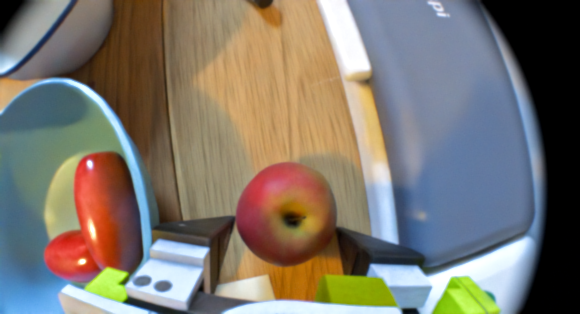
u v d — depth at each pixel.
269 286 0.174
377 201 0.142
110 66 0.191
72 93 0.127
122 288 0.082
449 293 0.065
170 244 0.091
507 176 0.086
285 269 0.175
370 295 0.060
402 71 0.094
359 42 0.107
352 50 0.107
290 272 0.174
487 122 0.088
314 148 0.173
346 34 0.107
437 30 0.091
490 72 0.087
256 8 0.179
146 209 0.112
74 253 0.142
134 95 0.188
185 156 0.183
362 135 0.146
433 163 0.092
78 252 0.142
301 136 0.174
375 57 0.102
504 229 0.087
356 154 0.170
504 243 0.095
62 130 0.167
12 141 0.149
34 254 0.177
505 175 0.086
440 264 0.095
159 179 0.185
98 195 0.123
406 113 0.095
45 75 0.159
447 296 0.066
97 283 0.082
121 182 0.136
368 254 0.089
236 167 0.179
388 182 0.134
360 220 0.170
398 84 0.095
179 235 0.092
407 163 0.098
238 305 0.073
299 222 0.124
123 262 0.131
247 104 0.178
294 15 0.175
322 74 0.173
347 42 0.107
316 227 0.119
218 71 0.181
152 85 0.186
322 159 0.173
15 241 0.166
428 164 0.092
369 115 0.137
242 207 0.130
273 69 0.177
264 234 0.119
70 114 0.155
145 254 0.111
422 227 0.095
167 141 0.184
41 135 0.163
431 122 0.092
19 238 0.170
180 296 0.069
